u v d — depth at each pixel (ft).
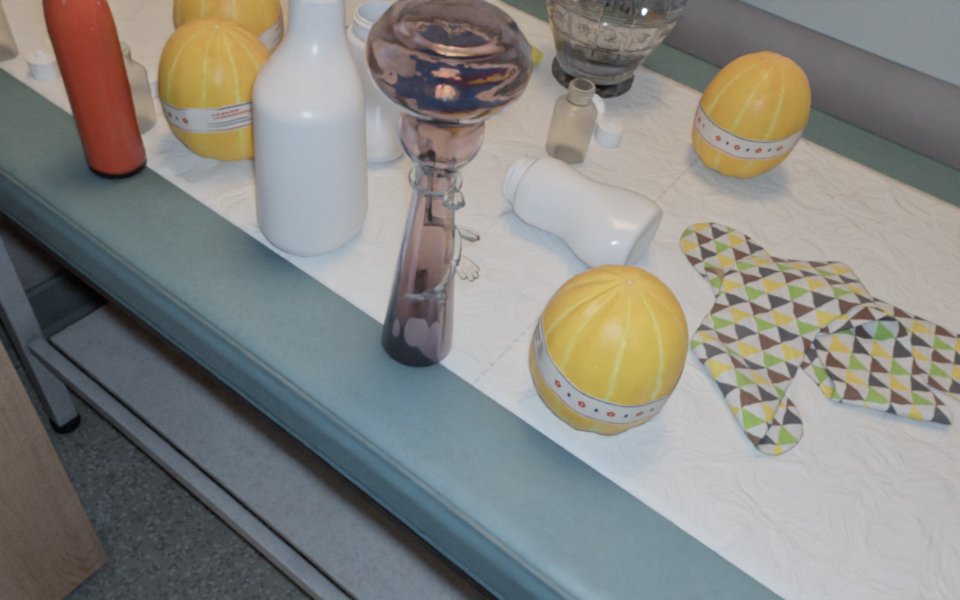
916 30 2.534
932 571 1.534
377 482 1.615
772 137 2.180
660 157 2.419
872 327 1.950
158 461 3.249
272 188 1.757
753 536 1.535
